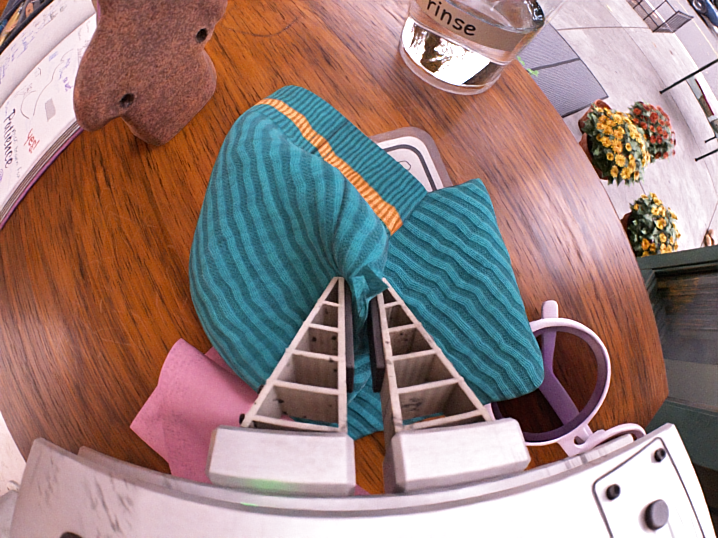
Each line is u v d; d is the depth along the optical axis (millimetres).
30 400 100
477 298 113
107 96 73
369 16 143
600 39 1183
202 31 91
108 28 51
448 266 117
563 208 146
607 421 141
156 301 119
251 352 95
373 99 138
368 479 124
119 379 113
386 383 68
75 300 112
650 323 151
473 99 145
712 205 1236
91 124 74
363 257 82
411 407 68
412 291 119
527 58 1047
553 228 144
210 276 93
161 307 119
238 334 95
